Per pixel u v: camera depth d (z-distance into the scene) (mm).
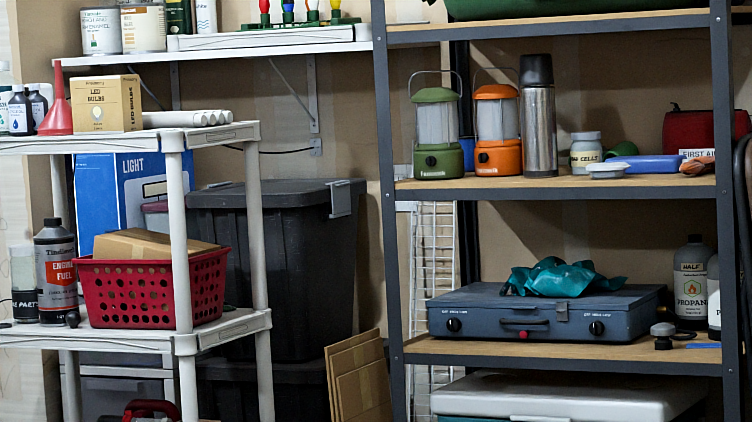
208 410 4084
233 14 4401
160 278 3447
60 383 4296
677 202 3930
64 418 4272
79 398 3899
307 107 4334
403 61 4200
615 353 3587
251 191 3620
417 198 3742
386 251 3787
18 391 4276
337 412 3889
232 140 3519
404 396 3807
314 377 3922
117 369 4182
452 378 4132
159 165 4284
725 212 3436
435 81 4168
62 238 3579
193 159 4504
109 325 3521
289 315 3997
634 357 3559
